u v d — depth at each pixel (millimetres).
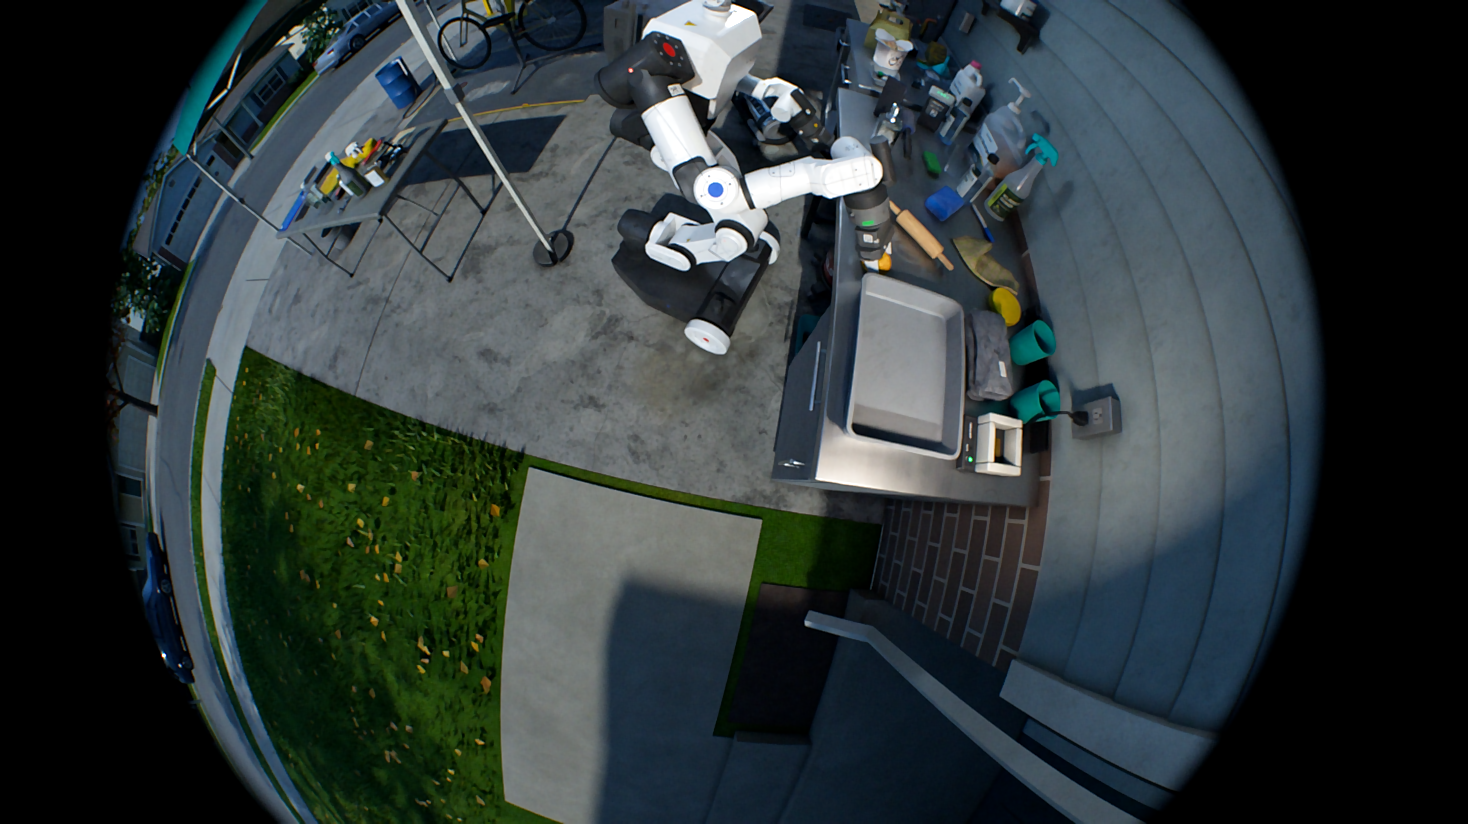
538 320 1641
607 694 1241
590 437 1517
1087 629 359
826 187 540
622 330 1629
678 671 1280
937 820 827
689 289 1490
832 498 1465
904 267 753
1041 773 212
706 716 1224
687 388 1568
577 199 1817
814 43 2347
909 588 1086
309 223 998
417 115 2205
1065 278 613
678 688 1259
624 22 471
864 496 1466
